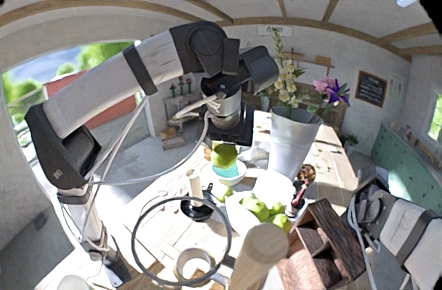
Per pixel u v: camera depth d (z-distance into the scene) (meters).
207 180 0.669
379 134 1.877
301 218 0.239
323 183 0.597
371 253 0.248
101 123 4.555
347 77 1.949
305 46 2.135
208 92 0.184
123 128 0.150
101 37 1.476
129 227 0.449
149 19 2.030
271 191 0.422
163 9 1.644
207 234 0.441
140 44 0.120
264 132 1.111
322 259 0.181
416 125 0.915
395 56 0.939
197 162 0.793
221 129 0.279
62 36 0.923
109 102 0.140
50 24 0.643
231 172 0.683
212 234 0.441
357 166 2.010
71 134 0.164
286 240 0.071
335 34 1.630
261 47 0.171
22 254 0.526
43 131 0.097
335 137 1.042
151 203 0.553
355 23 1.076
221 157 0.341
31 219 1.016
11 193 0.725
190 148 2.746
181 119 3.156
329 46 1.850
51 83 2.434
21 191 0.901
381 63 1.281
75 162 0.144
